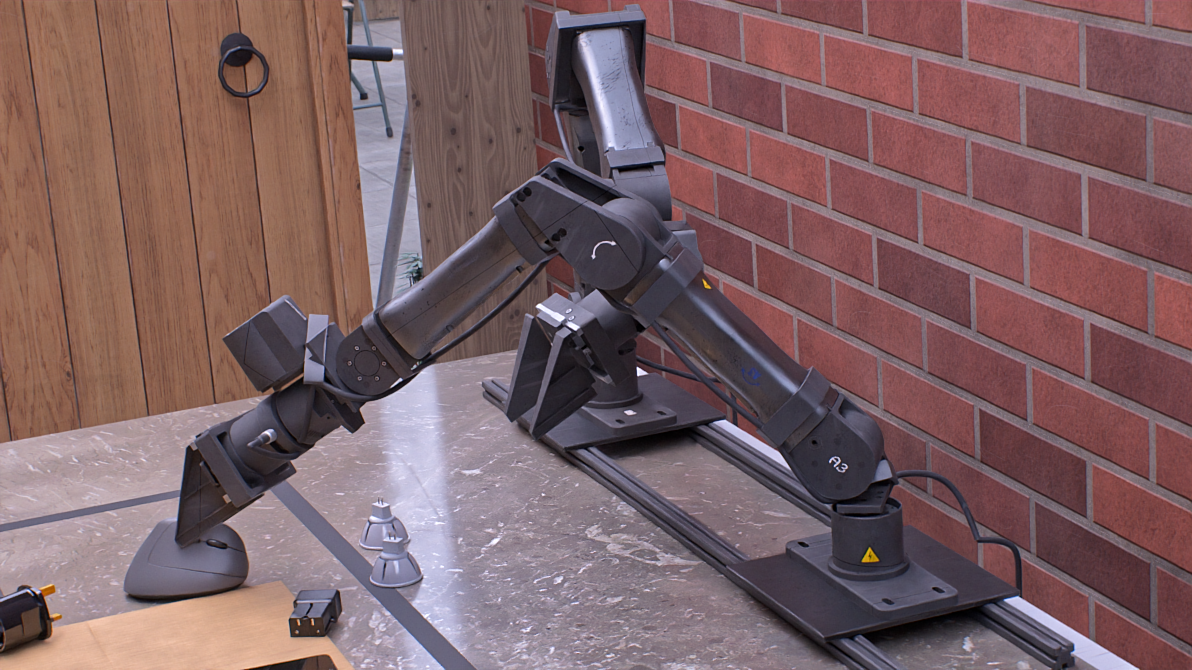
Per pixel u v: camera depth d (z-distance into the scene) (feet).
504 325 12.948
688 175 10.919
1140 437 7.802
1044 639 6.428
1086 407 8.079
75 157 11.914
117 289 12.145
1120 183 7.663
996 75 8.262
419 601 7.186
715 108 10.514
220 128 12.152
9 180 11.819
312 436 7.115
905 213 9.044
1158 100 7.392
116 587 7.477
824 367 9.925
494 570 7.385
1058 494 8.345
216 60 12.065
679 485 8.007
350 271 12.473
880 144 9.138
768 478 7.928
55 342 12.089
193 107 12.076
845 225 9.528
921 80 8.758
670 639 6.777
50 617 7.060
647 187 7.405
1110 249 7.781
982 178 8.467
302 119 12.300
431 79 12.477
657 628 6.860
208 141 12.145
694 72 10.661
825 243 9.722
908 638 6.665
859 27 9.137
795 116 9.784
